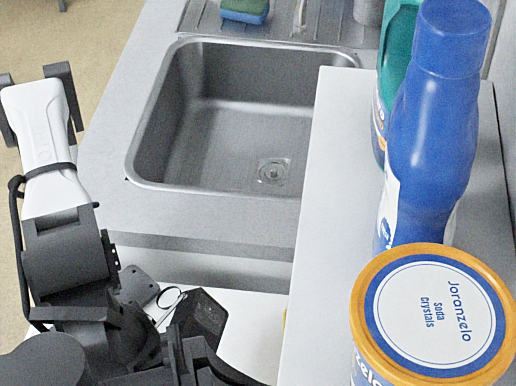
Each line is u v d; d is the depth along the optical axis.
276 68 1.555
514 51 0.766
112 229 1.158
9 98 0.798
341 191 0.720
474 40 0.475
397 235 0.577
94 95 2.742
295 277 0.644
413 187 0.525
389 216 0.578
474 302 0.485
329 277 0.646
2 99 0.802
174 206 1.198
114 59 2.902
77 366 0.525
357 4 1.570
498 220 0.702
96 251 0.692
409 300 0.484
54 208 0.713
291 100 1.603
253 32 1.551
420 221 0.554
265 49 1.528
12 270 2.163
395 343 0.461
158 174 1.412
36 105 0.795
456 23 0.479
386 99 0.686
